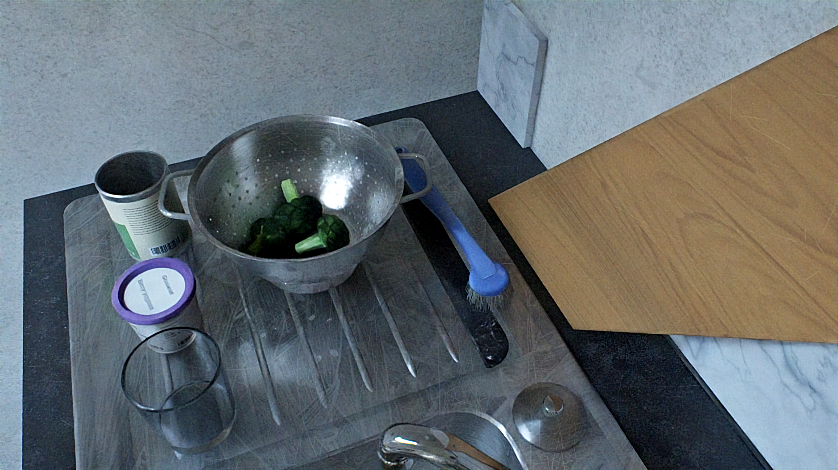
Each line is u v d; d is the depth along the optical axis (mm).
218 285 721
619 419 611
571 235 617
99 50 736
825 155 336
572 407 608
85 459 581
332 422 612
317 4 796
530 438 590
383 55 882
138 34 740
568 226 618
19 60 712
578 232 603
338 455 592
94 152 821
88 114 784
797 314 383
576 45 708
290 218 704
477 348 664
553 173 617
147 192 668
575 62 719
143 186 742
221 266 739
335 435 598
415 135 884
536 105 822
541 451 587
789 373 525
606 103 685
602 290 591
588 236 588
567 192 602
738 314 430
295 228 710
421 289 714
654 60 596
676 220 464
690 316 479
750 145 381
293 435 604
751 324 421
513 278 718
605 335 673
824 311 364
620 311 571
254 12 773
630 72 633
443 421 623
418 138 880
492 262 692
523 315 687
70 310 690
